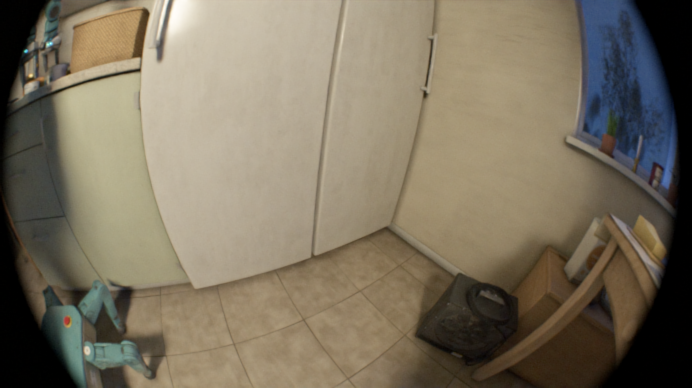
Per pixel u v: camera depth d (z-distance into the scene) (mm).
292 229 764
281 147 606
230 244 610
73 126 153
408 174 1131
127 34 207
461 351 435
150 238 419
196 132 427
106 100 224
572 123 370
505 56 561
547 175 498
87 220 231
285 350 478
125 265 353
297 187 703
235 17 359
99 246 269
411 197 1129
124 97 263
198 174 468
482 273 755
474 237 807
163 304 451
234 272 660
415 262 999
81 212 210
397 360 470
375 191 1003
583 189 345
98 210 265
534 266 512
